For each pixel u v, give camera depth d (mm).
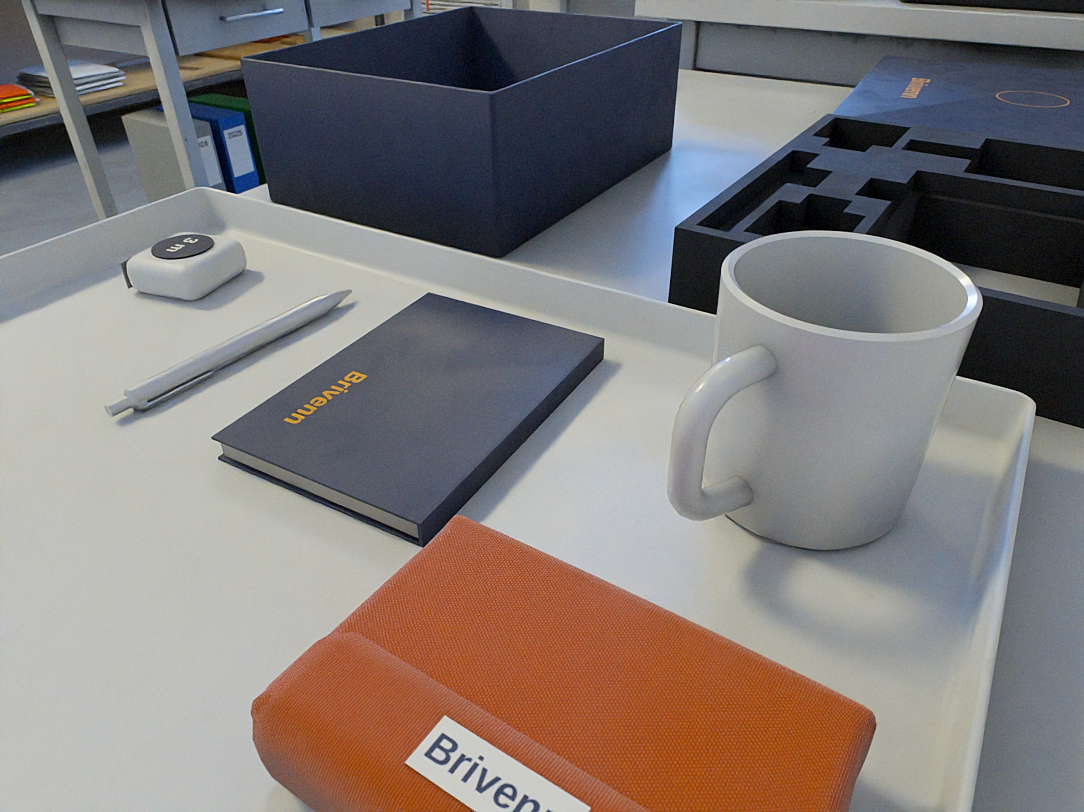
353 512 290
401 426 317
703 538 279
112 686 231
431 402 331
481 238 488
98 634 247
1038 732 220
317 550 276
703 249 396
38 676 234
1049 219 438
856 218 412
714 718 184
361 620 209
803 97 819
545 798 166
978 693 197
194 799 203
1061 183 510
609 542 278
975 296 238
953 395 320
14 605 257
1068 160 502
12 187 3028
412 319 392
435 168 479
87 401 356
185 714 223
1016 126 578
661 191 588
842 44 880
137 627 249
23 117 3009
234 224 520
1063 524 288
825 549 269
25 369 380
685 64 975
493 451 303
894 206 440
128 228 484
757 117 756
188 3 1695
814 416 238
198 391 362
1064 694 230
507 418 320
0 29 3452
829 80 905
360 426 317
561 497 298
